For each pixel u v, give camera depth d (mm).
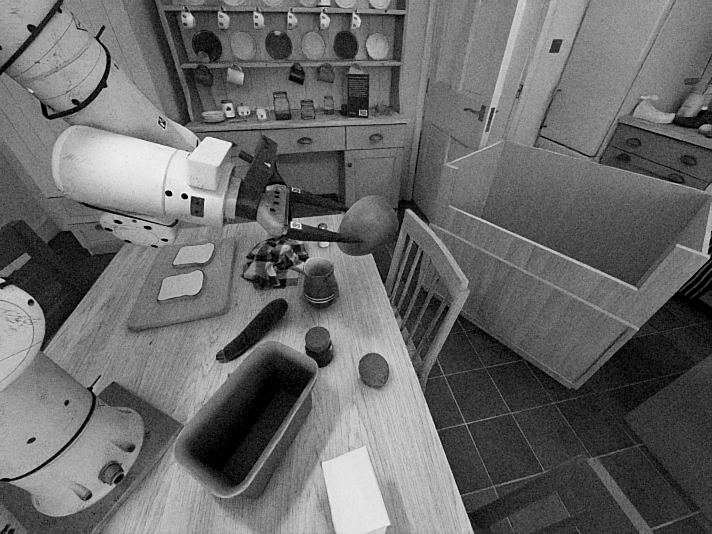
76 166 322
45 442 355
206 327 709
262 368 517
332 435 523
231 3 1693
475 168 1521
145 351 653
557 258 1096
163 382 596
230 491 352
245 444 506
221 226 410
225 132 1817
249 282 835
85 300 773
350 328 712
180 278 797
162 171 351
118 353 648
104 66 349
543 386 1373
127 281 834
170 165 356
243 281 840
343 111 2018
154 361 634
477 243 1345
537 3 2152
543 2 2088
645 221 1298
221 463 473
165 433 507
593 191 1401
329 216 1137
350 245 470
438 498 452
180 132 488
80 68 327
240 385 475
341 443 513
